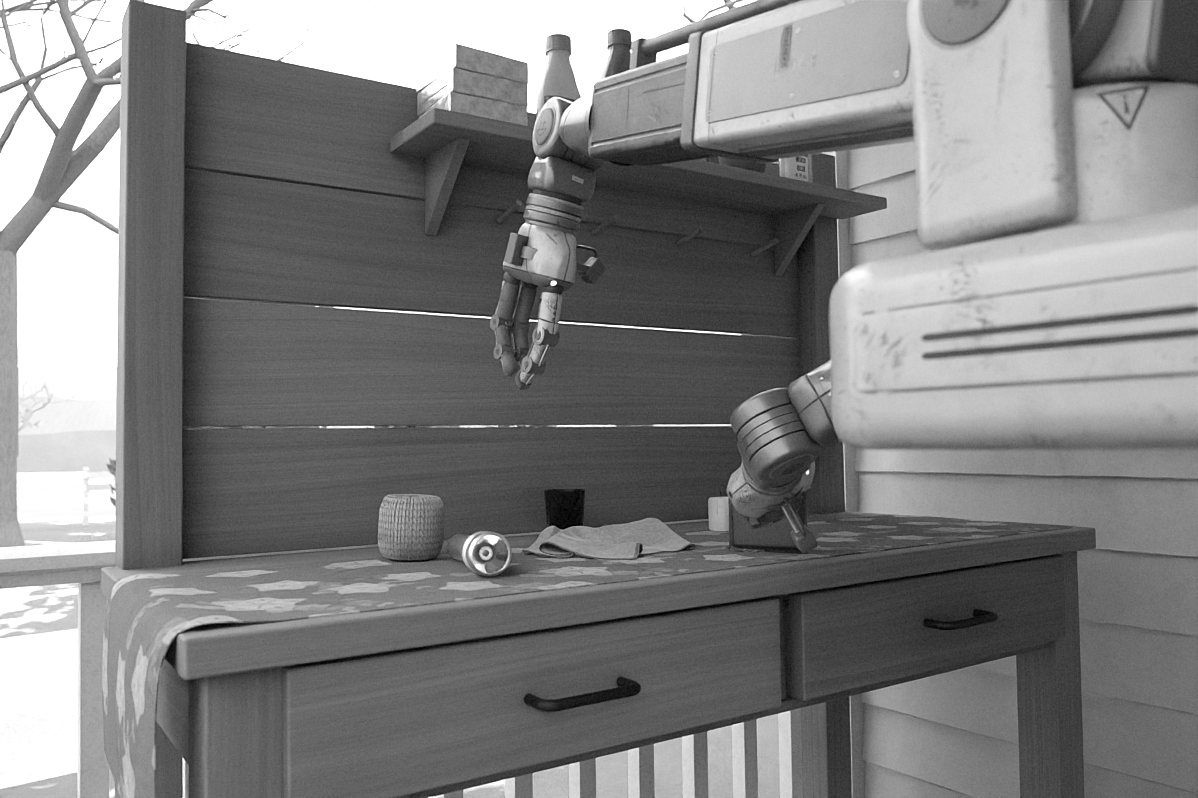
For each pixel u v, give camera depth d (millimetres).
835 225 1746
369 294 1281
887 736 1816
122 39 1128
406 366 1306
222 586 915
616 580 919
